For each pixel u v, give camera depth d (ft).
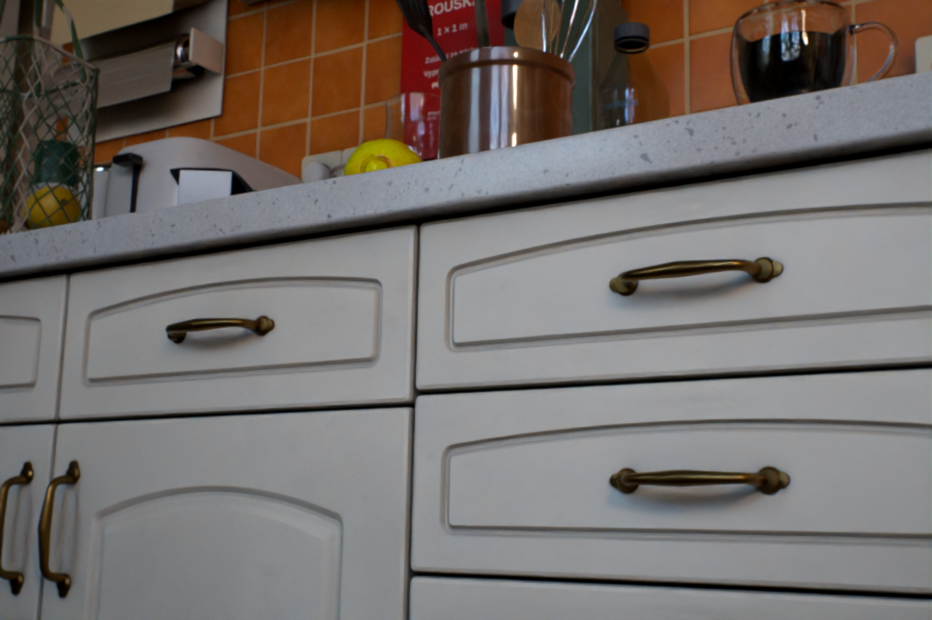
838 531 2.306
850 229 2.392
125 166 4.656
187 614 3.153
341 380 3.012
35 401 3.619
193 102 6.181
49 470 3.539
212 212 3.264
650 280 2.605
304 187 3.100
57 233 3.596
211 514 3.168
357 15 5.711
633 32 4.157
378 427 2.926
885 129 2.323
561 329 2.702
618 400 2.596
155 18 6.448
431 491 2.813
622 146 2.623
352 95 5.644
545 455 2.669
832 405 2.351
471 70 3.575
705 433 2.480
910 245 2.325
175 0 6.186
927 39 4.130
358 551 2.895
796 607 2.323
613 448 2.584
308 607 2.947
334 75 5.724
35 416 3.608
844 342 2.360
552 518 2.634
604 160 2.641
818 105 2.402
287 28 5.944
